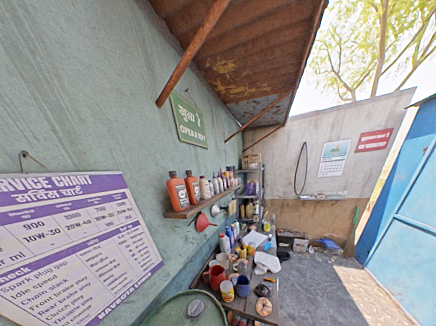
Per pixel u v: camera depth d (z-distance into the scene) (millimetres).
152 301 469
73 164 259
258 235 1264
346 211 1691
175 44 504
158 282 493
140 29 369
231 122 1255
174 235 570
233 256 960
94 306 298
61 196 241
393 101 1123
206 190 639
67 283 254
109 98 310
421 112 1008
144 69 390
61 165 244
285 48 550
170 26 459
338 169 1512
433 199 908
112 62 310
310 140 1495
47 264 229
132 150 374
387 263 1247
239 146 1609
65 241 249
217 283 675
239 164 1654
